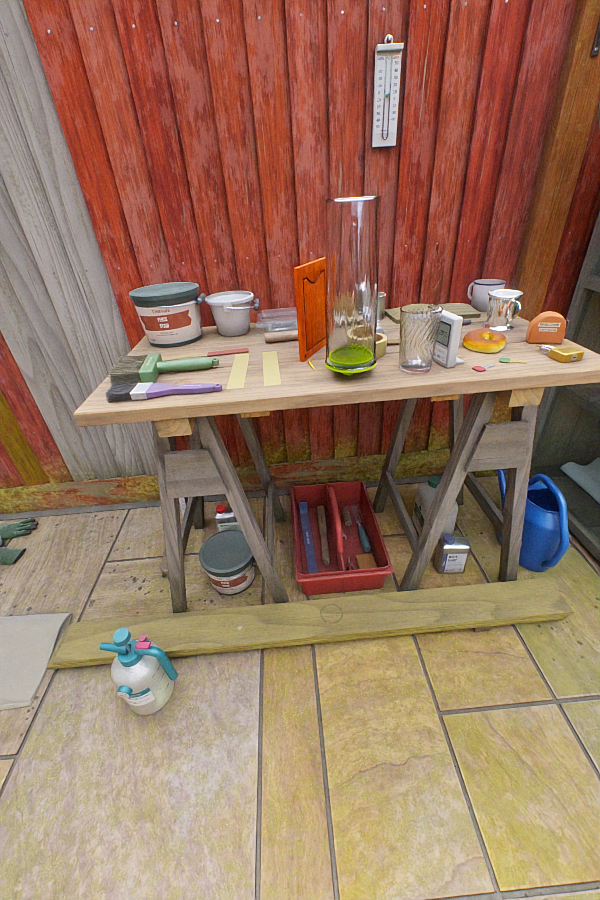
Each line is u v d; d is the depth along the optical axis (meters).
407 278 1.271
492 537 1.423
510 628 1.129
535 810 0.800
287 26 0.931
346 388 0.764
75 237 1.146
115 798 0.859
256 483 1.692
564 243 1.240
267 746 0.923
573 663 1.035
